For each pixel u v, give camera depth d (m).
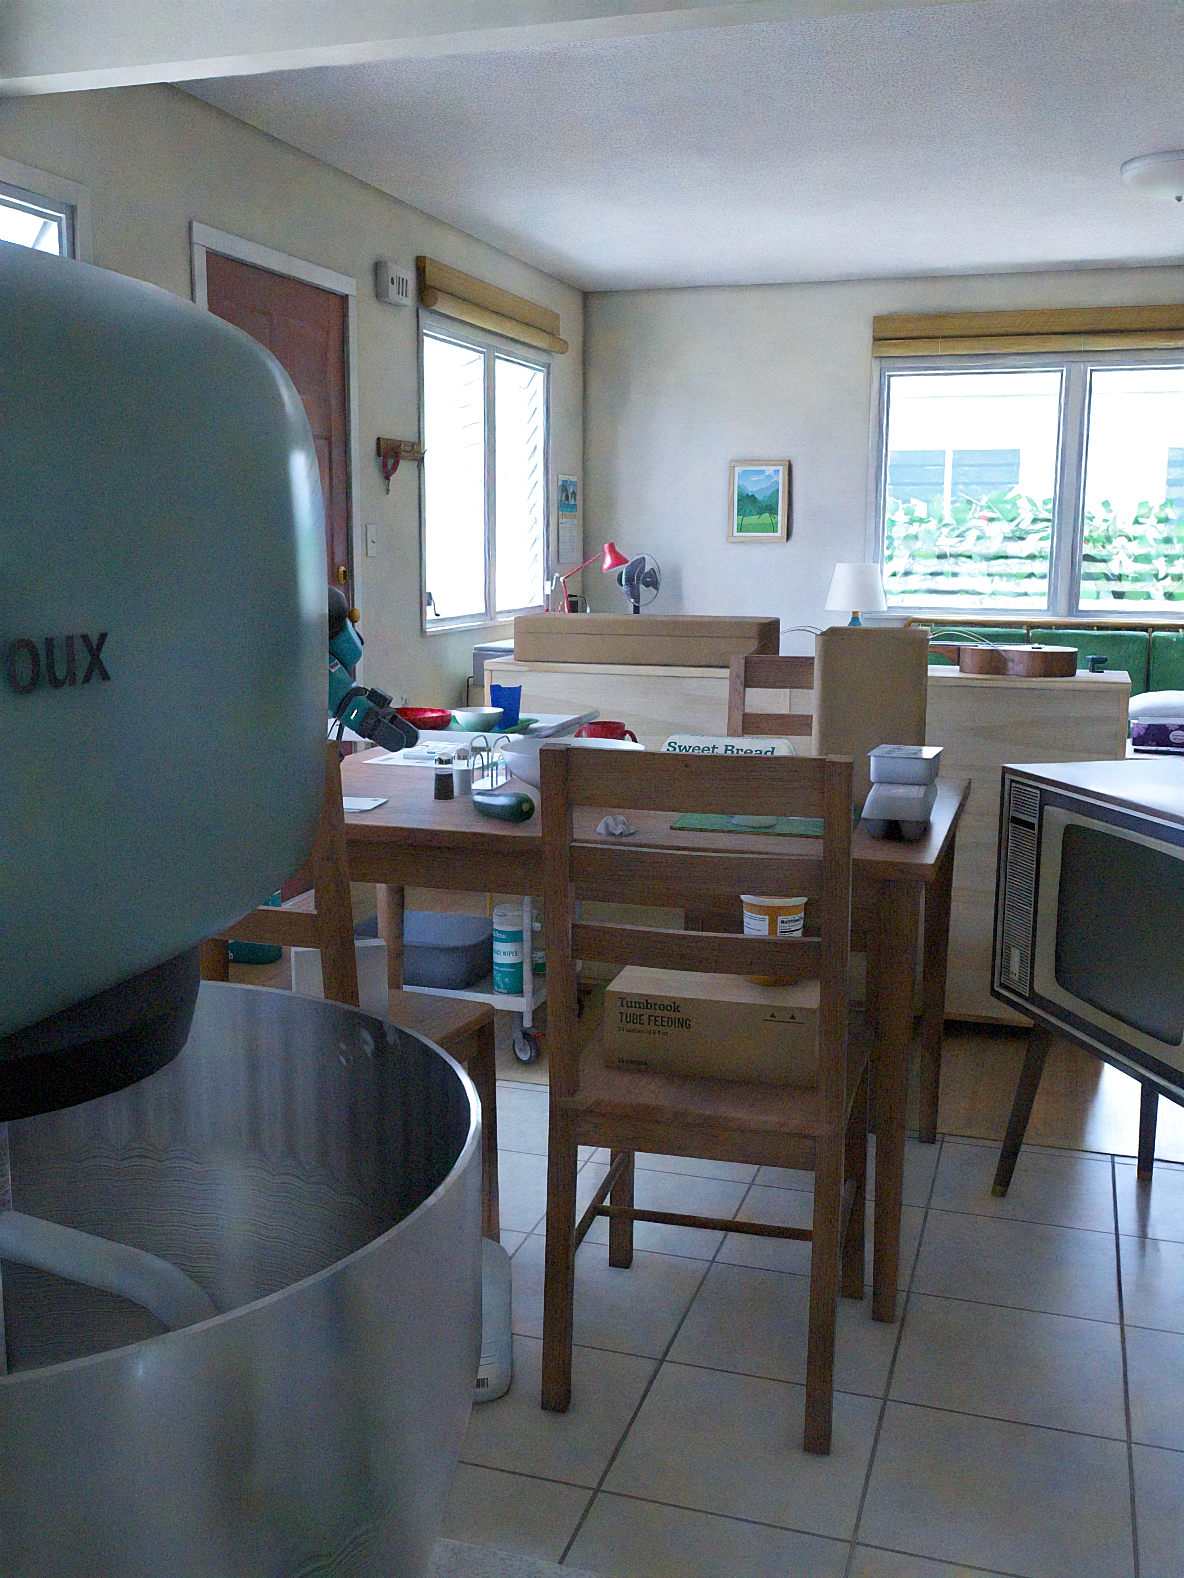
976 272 7.042
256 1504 0.231
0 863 0.208
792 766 1.896
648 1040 2.181
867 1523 1.897
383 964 2.405
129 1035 0.270
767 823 2.444
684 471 7.653
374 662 5.588
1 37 3.368
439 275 5.850
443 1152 0.340
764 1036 2.132
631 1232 2.560
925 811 2.364
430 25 3.066
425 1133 0.350
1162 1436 2.085
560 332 7.351
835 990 1.953
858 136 4.665
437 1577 0.449
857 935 3.099
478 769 3.061
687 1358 2.276
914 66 3.969
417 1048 0.350
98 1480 0.215
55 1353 0.395
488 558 6.627
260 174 4.635
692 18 2.959
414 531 5.860
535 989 3.643
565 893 2.015
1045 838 2.616
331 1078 0.378
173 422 0.243
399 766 3.112
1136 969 2.398
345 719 2.531
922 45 3.799
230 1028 0.390
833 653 2.649
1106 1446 2.061
